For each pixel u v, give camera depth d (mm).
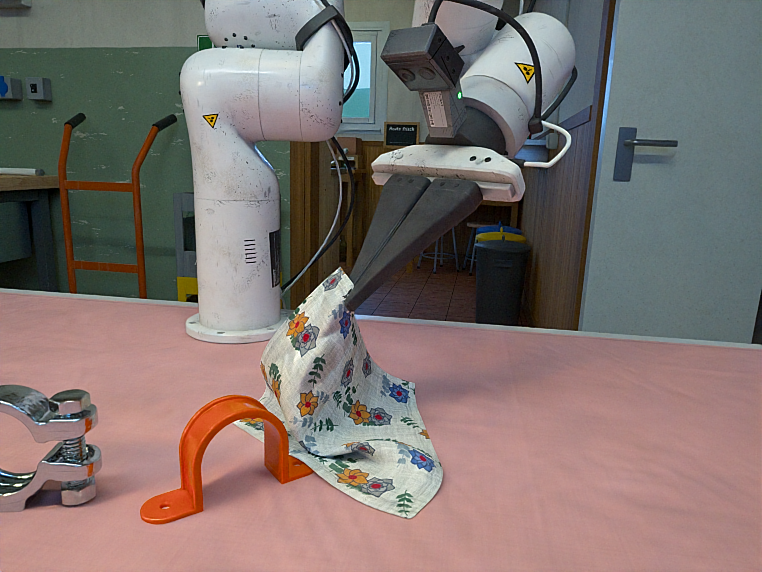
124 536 294
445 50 374
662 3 1559
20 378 494
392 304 3874
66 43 2038
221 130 570
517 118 430
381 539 299
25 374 504
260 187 595
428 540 299
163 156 2061
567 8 2569
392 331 670
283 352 398
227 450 385
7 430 402
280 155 1978
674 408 477
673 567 284
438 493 342
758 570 284
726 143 1633
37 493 325
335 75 578
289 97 564
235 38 611
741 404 489
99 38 2011
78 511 313
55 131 2122
